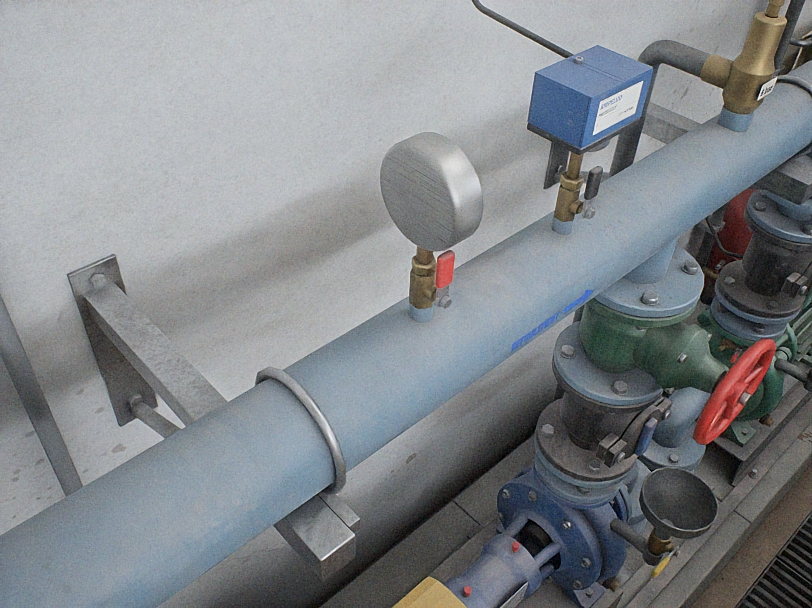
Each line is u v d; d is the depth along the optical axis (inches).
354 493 66.68
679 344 42.13
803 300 64.75
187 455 24.18
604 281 34.67
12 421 37.43
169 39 32.70
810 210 56.74
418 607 51.51
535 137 56.92
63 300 35.84
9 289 33.62
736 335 66.83
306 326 49.67
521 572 55.03
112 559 22.00
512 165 56.73
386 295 54.18
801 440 80.28
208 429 25.08
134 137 33.98
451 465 78.41
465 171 24.20
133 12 31.01
